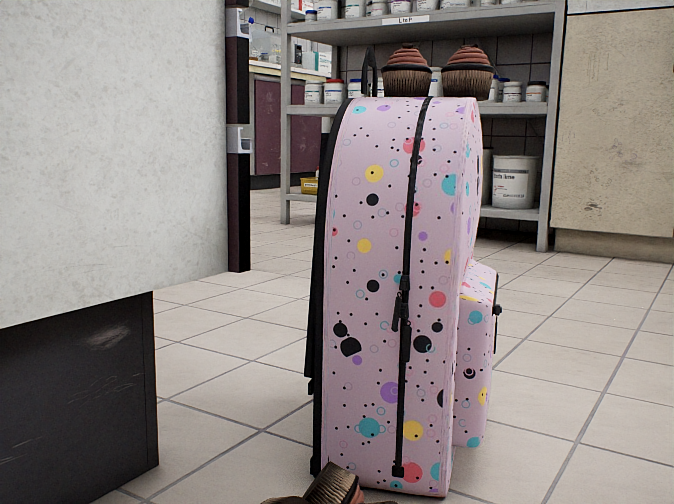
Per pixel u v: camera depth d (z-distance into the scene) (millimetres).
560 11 2176
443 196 663
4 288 526
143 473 767
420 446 705
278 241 2454
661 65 2043
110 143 599
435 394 691
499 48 2740
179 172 677
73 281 582
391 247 673
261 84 4539
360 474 727
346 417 718
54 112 547
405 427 705
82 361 672
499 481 765
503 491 744
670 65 2030
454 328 677
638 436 889
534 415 950
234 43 709
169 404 964
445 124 696
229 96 724
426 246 664
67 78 553
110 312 696
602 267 2078
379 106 743
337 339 705
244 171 742
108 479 720
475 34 2692
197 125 692
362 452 720
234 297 1602
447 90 770
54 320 638
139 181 633
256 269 1939
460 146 676
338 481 648
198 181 703
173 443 843
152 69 631
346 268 688
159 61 637
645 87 2076
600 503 723
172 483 749
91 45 570
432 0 2462
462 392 728
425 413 697
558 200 2272
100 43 577
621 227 2177
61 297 573
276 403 975
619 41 2096
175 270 689
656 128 2077
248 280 1791
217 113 716
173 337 1279
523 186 2435
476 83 753
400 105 737
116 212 614
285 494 729
